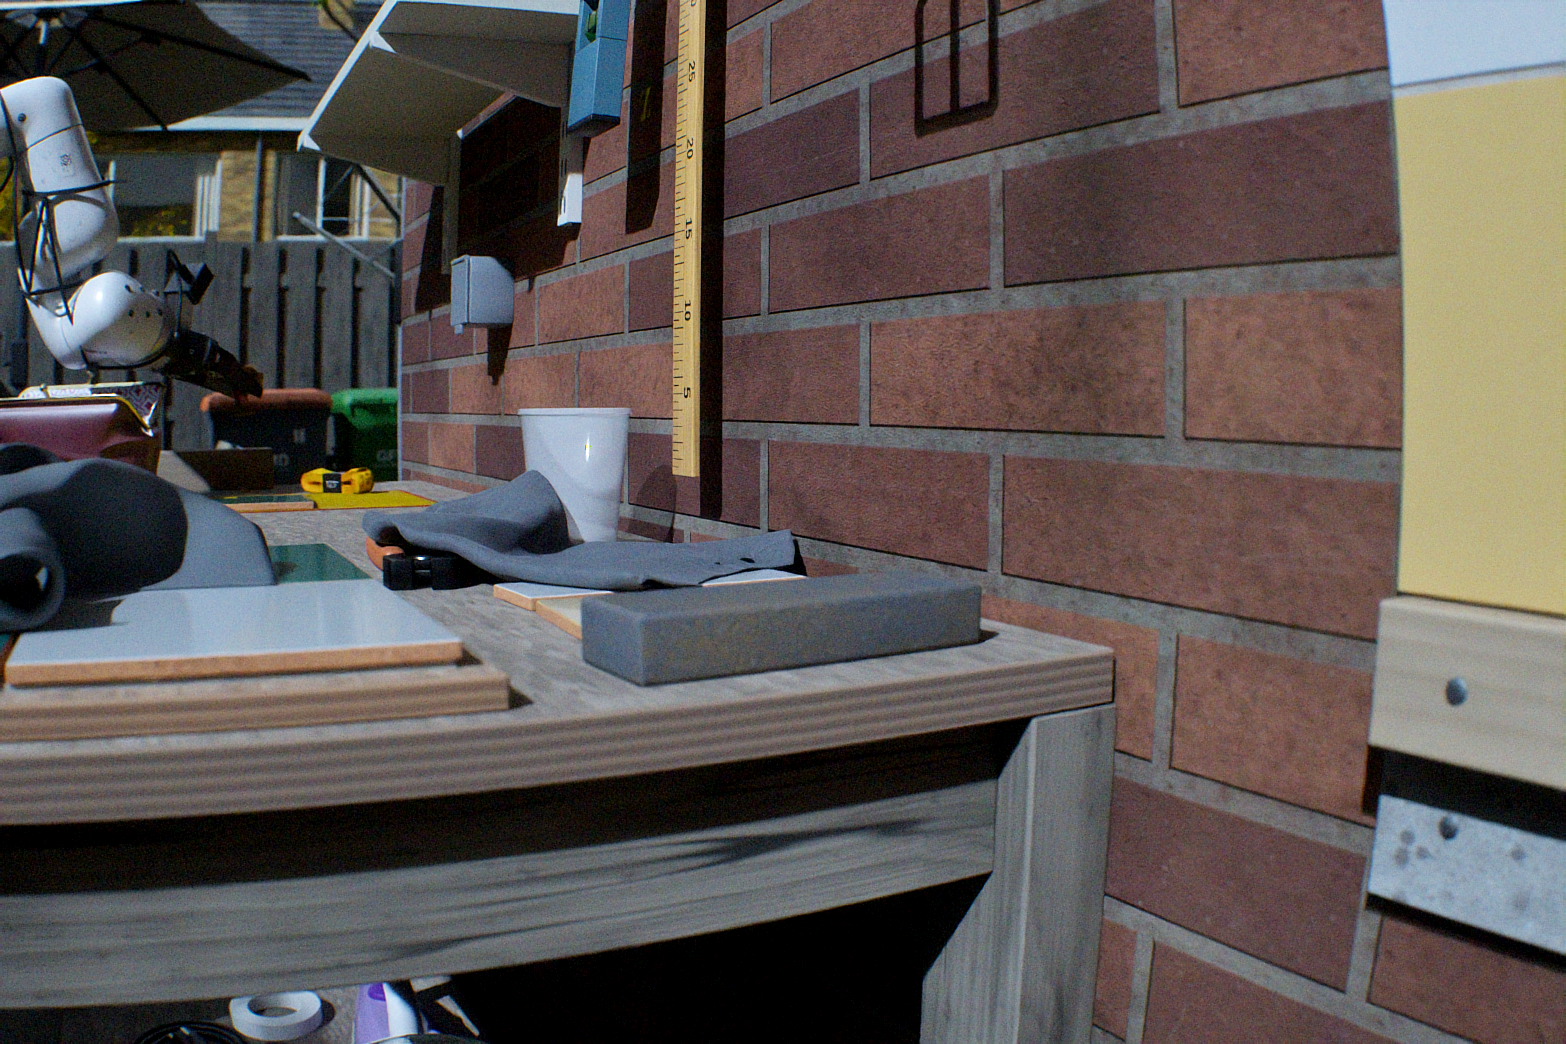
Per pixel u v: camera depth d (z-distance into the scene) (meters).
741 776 0.443
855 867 0.469
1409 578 0.354
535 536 0.748
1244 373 0.438
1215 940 0.452
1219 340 0.448
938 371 0.604
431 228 1.507
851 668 0.464
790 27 0.715
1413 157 0.343
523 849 0.405
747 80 0.764
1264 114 0.420
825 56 0.682
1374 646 0.390
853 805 0.467
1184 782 0.469
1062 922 0.497
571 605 0.560
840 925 0.700
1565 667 0.292
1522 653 0.305
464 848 0.395
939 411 0.604
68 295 1.122
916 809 0.481
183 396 5.928
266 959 0.363
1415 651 0.338
